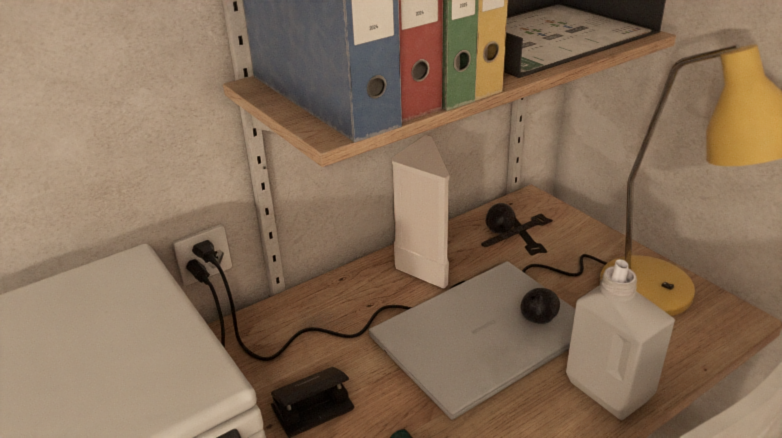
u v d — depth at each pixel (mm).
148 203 1051
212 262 1093
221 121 1063
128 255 916
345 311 1210
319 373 1026
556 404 1015
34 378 728
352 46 772
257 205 1158
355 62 784
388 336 1120
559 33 1146
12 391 713
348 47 769
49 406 694
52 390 712
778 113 922
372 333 1129
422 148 1220
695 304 1193
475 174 1467
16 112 885
